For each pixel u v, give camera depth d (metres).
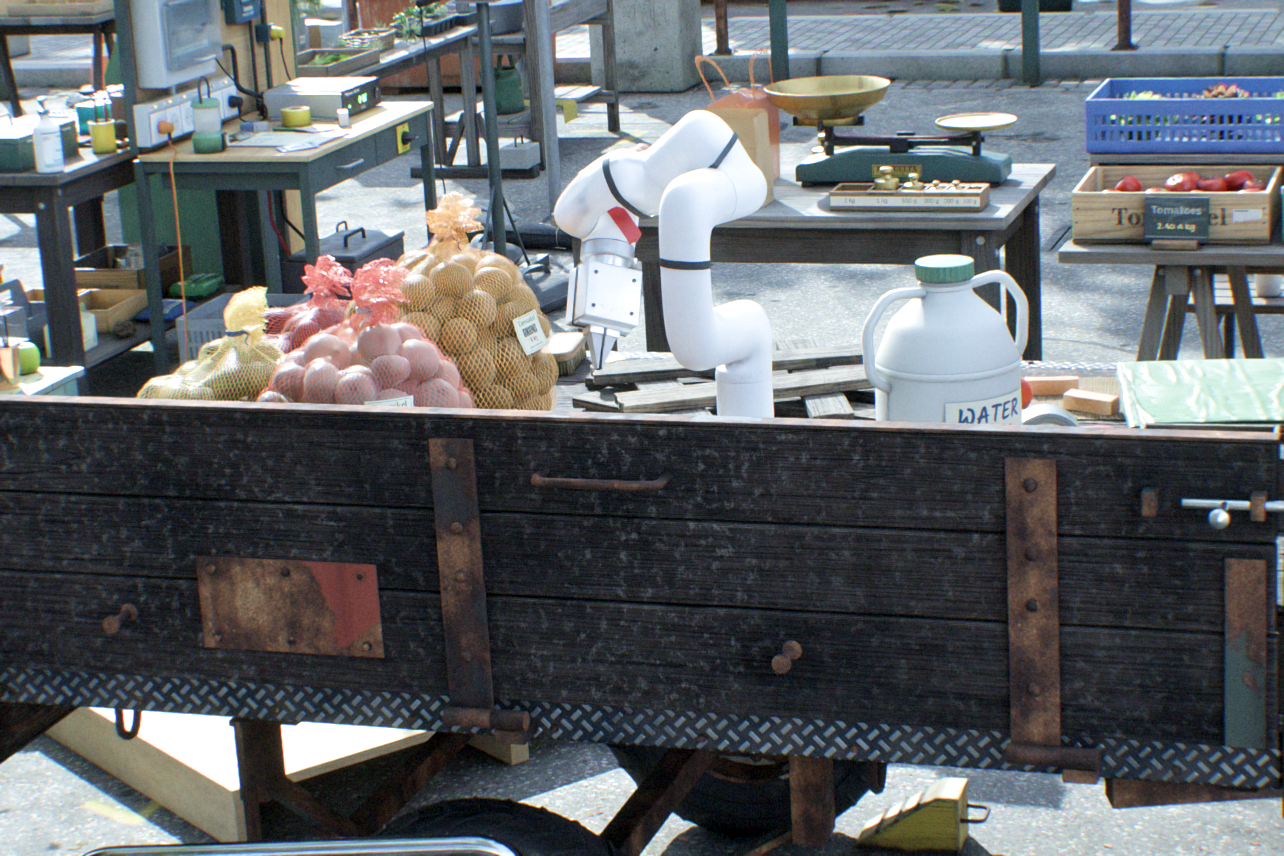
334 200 11.081
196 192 9.038
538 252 9.874
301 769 4.995
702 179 3.812
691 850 4.852
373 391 3.588
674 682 3.280
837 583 3.181
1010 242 6.288
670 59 13.278
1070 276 9.028
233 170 7.699
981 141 6.135
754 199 3.875
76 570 3.495
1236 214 5.685
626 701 3.306
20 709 4.358
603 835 4.183
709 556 3.221
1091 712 3.129
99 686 3.563
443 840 3.236
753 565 3.207
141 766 5.221
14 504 3.496
